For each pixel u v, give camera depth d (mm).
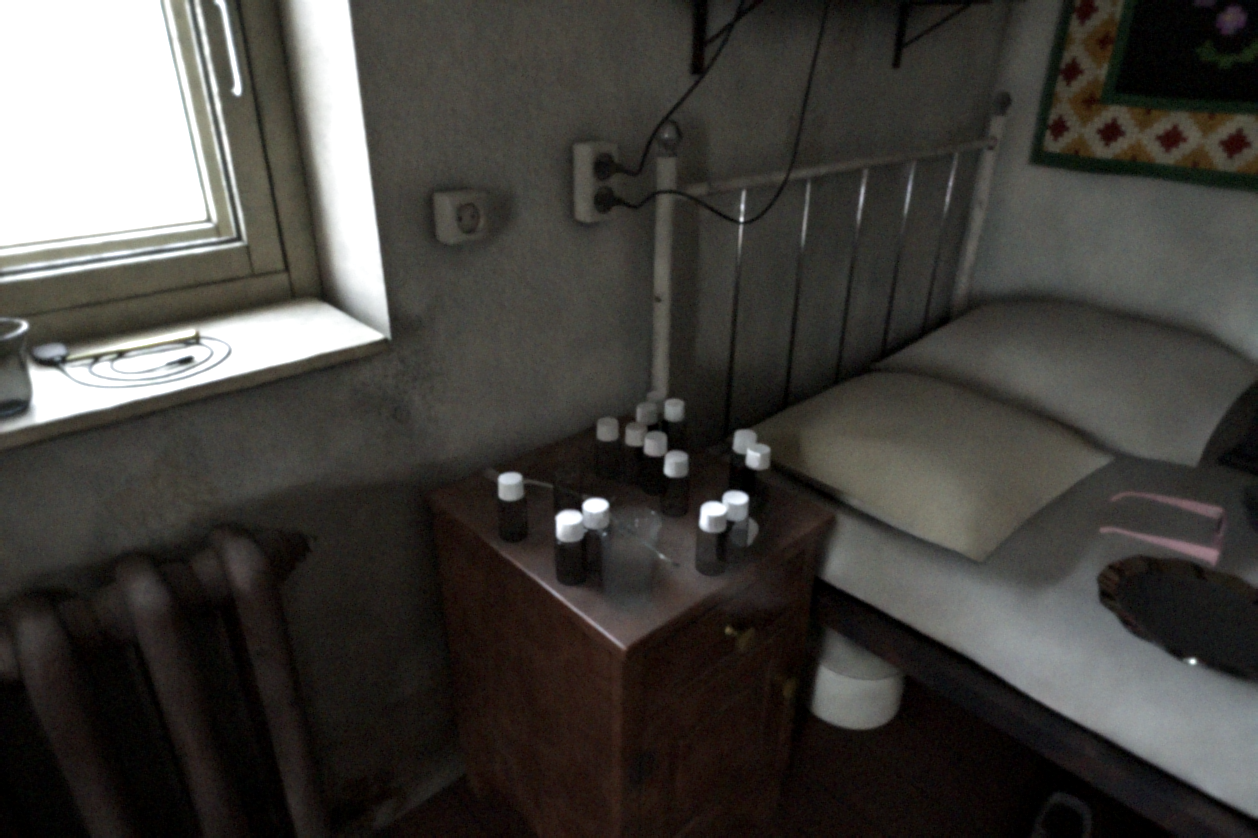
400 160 962
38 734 895
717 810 1177
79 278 945
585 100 1117
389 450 1090
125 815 812
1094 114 1761
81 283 948
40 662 715
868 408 1282
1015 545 1173
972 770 1442
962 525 1076
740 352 1574
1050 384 1421
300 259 1116
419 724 1305
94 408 790
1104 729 946
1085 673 968
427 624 1245
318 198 1073
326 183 1039
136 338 971
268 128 1031
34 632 726
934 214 1934
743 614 1027
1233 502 1288
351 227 1021
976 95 1881
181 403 842
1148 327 1590
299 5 947
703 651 988
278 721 907
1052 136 1842
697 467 1197
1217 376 1464
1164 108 1677
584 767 1019
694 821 1147
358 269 1043
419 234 1012
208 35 952
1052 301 1970
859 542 1191
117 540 884
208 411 906
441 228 1006
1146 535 1155
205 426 909
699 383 1516
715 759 1123
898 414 1266
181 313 1034
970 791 1401
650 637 867
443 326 1082
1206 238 1699
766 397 1694
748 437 1099
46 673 716
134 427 858
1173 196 1720
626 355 1350
